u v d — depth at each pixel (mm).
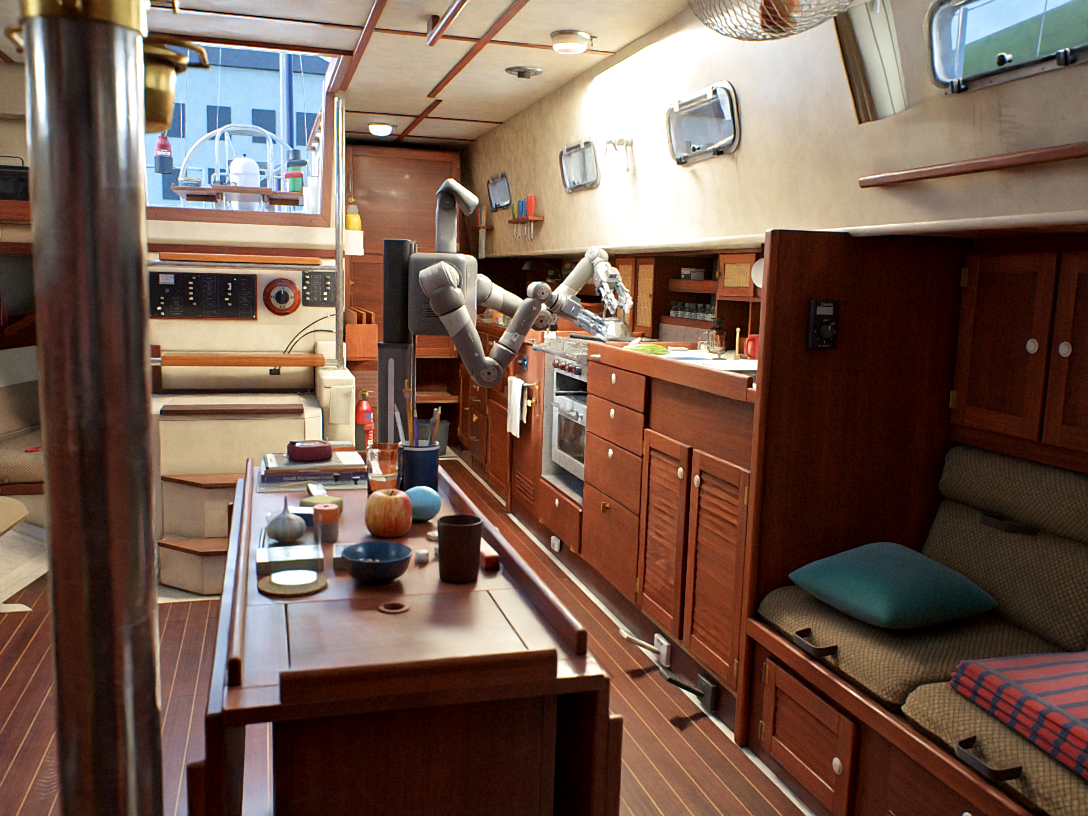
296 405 3729
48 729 2345
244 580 1165
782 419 2259
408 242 3136
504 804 1000
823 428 2294
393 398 3182
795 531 2314
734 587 2376
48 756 2216
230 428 3601
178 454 3562
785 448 2273
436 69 3686
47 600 3244
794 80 2324
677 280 4051
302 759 931
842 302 2259
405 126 5127
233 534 1532
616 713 2522
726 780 2198
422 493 1551
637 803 2090
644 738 2389
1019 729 1565
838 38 1902
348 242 4337
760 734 2254
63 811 717
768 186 2543
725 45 2605
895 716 1820
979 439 2305
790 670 2157
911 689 1810
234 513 1664
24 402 4549
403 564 1240
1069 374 2029
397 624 1110
